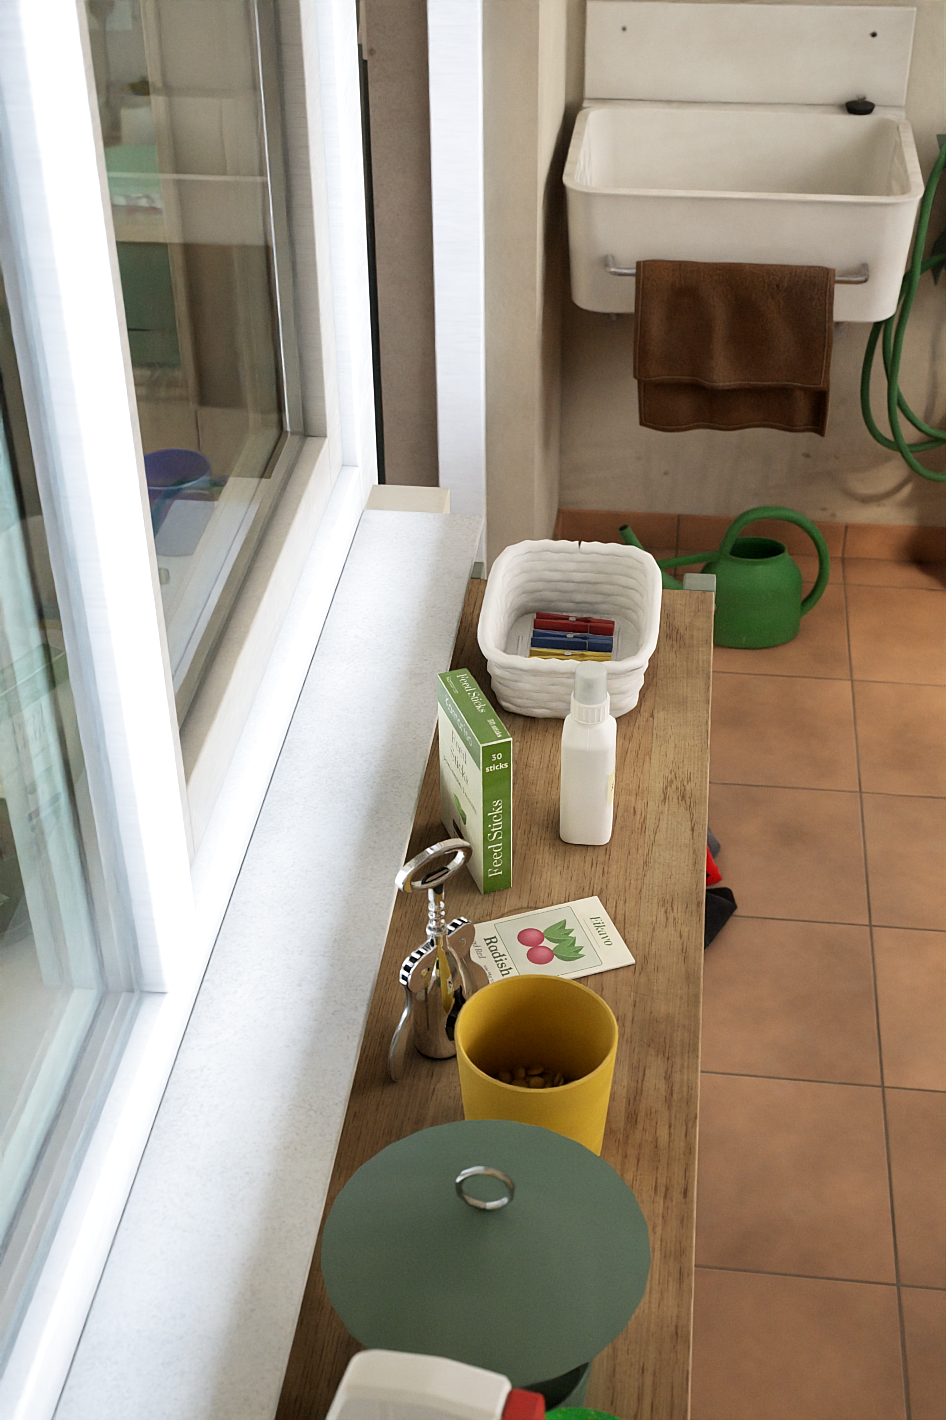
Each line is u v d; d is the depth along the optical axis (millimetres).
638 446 3294
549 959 1321
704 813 1457
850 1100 2309
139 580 1035
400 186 2572
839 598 3254
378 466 2978
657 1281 1100
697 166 2925
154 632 1071
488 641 1533
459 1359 911
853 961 2511
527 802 1471
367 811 1379
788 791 2813
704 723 1555
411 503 1764
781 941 2544
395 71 2480
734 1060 2366
